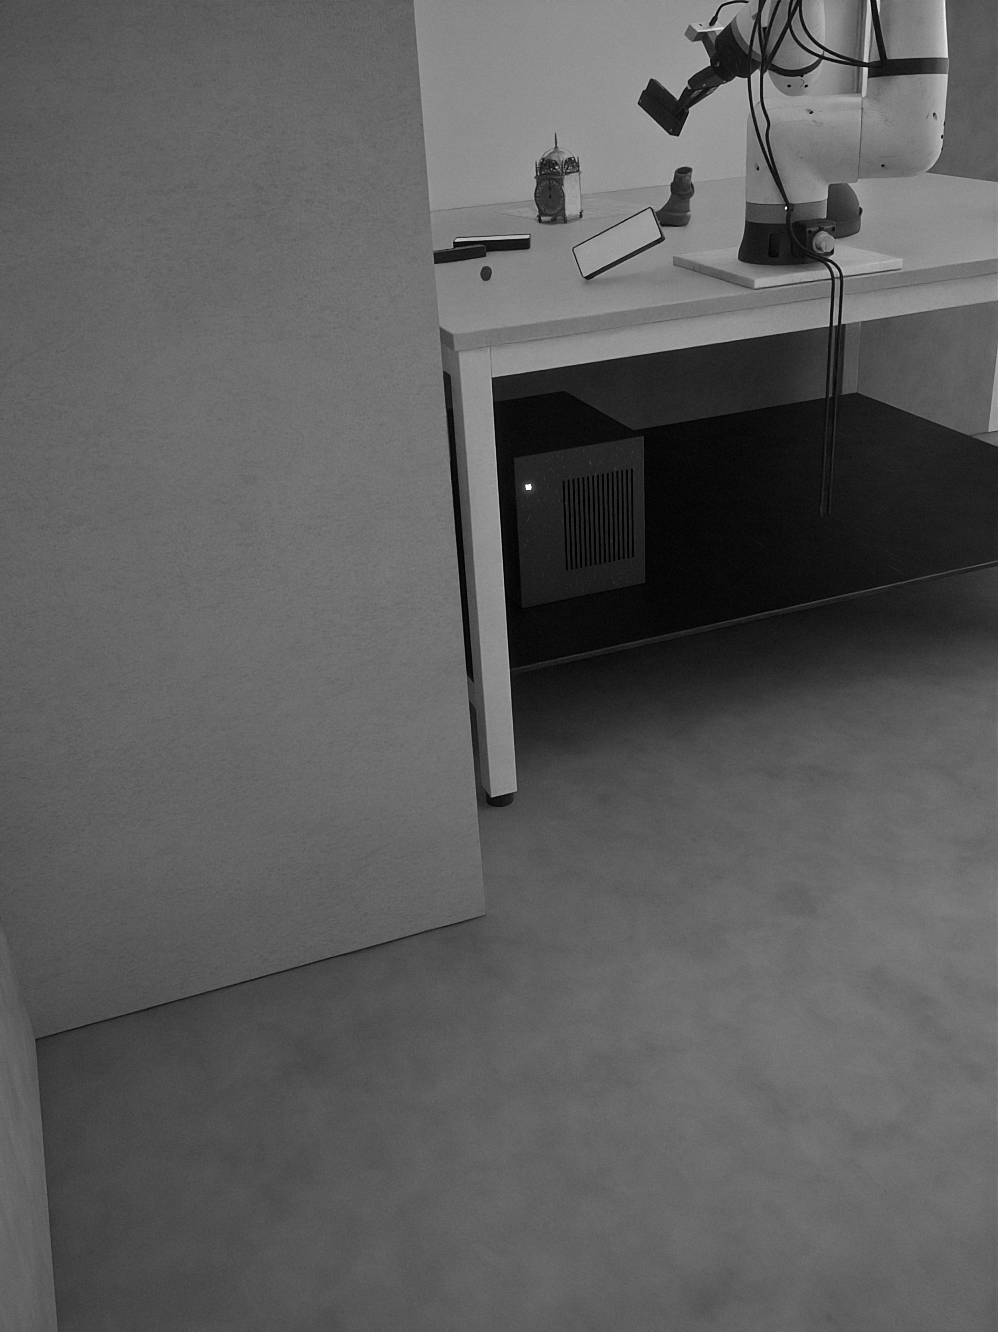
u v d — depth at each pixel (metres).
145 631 1.676
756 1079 1.722
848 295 2.172
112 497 1.592
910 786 2.327
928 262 2.229
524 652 2.348
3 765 1.682
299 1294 1.470
